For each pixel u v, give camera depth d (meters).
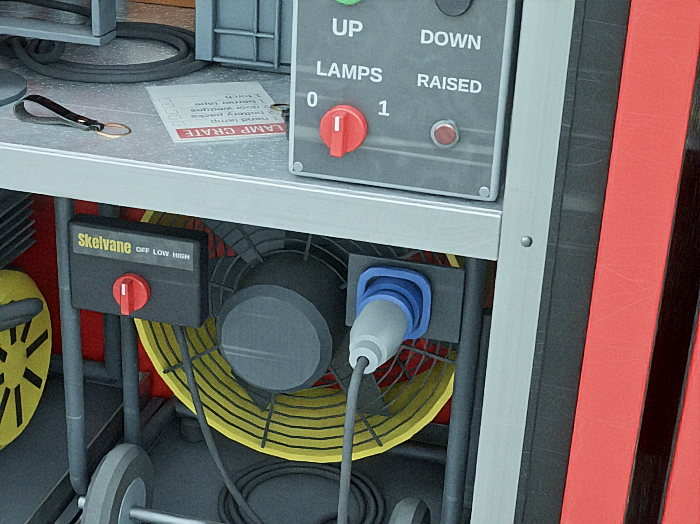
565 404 0.934
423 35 0.919
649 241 0.858
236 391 1.605
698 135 1.355
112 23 1.089
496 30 0.904
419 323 1.268
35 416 1.781
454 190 0.960
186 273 1.308
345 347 1.452
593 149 0.854
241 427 1.554
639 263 0.866
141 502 1.494
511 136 0.928
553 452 0.952
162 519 1.454
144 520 1.461
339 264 1.480
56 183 1.040
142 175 1.017
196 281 1.309
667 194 0.842
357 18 0.926
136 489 1.472
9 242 1.638
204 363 1.510
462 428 1.304
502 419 1.022
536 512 0.977
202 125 1.089
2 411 1.552
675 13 0.795
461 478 1.330
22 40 1.255
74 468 1.452
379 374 1.772
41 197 1.797
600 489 0.943
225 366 1.628
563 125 0.851
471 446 1.487
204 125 1.089
